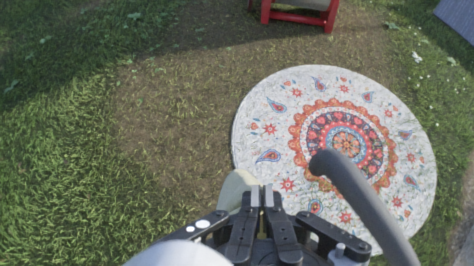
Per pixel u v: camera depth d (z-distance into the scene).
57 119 1.292
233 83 1.488
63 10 1.823
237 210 0.257
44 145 1.206
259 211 0.211
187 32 1.697
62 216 1.036
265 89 1.471
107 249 0.991
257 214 0.201
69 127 1.256
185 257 0.057
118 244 0.996
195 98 1.418
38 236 0.972
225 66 1.553
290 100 1.442
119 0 1.874
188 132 1.308
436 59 1.782
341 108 1.443
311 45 1.714
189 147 1.267
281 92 1.468
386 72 1.652
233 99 1.430
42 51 1.543
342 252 0.160
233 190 0.304
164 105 1.382
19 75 1.444
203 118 1.356
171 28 1.705
